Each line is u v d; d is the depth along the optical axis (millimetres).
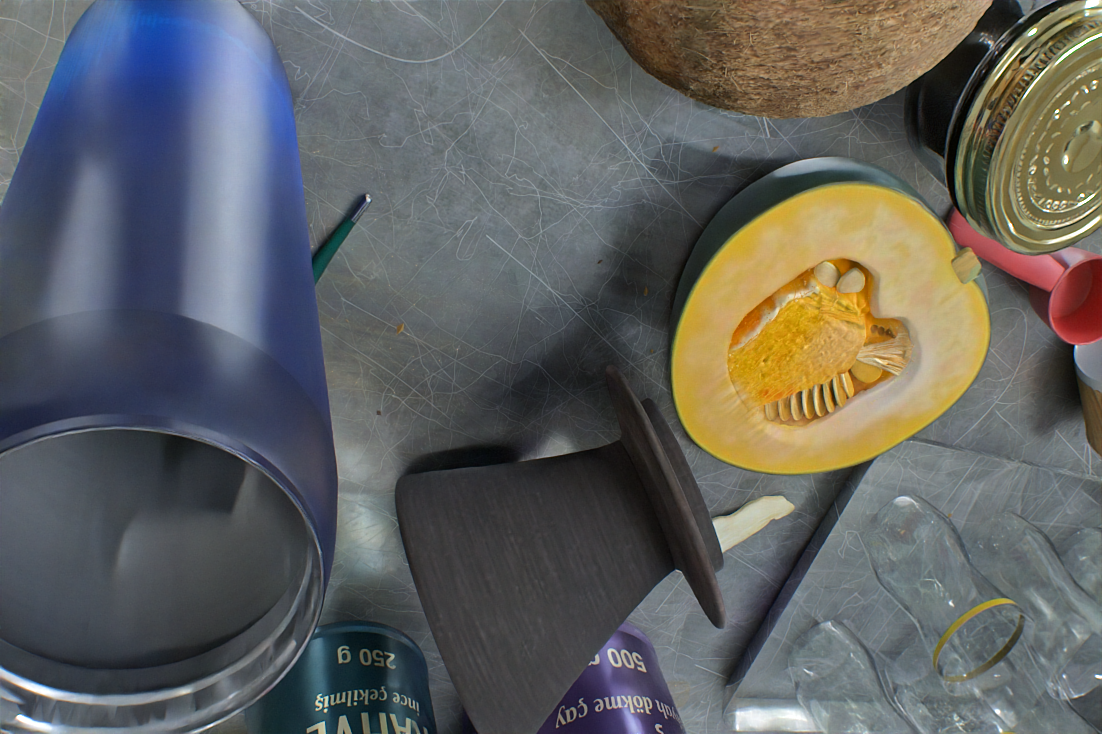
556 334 410
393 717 430
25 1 284
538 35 338
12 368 135
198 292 155
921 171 425
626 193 384
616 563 366
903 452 523
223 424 139
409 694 449
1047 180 355
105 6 262
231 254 171
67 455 207
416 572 345
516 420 428
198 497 213
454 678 338
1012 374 519
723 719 582
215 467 219
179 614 188
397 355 391
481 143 353
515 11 331
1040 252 373
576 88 353
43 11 287
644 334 425
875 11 259
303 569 170
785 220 342
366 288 370
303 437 154
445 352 397
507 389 418
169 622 186
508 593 349
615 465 380
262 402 147
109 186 174
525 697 354
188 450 225
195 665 175
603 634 374
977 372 378
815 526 536
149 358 139
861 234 345
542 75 347
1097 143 354
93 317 142
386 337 385
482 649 342
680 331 368
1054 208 364
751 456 402
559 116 357
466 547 353
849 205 338
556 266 392
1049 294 460
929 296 359
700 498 363
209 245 168
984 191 350
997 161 342
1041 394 536
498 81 343
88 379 133
